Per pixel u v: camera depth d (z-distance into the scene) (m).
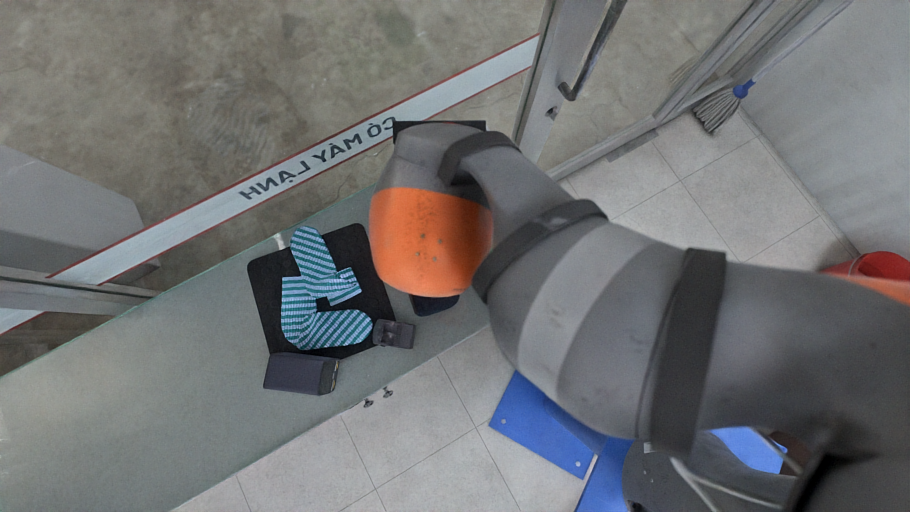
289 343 0.788
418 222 0.339
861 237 1.880
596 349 0.221
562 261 0.248
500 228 0.284
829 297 0.193
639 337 0.213
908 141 1.542
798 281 0.204
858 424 0.178
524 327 0.253
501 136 0.336
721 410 0.209
